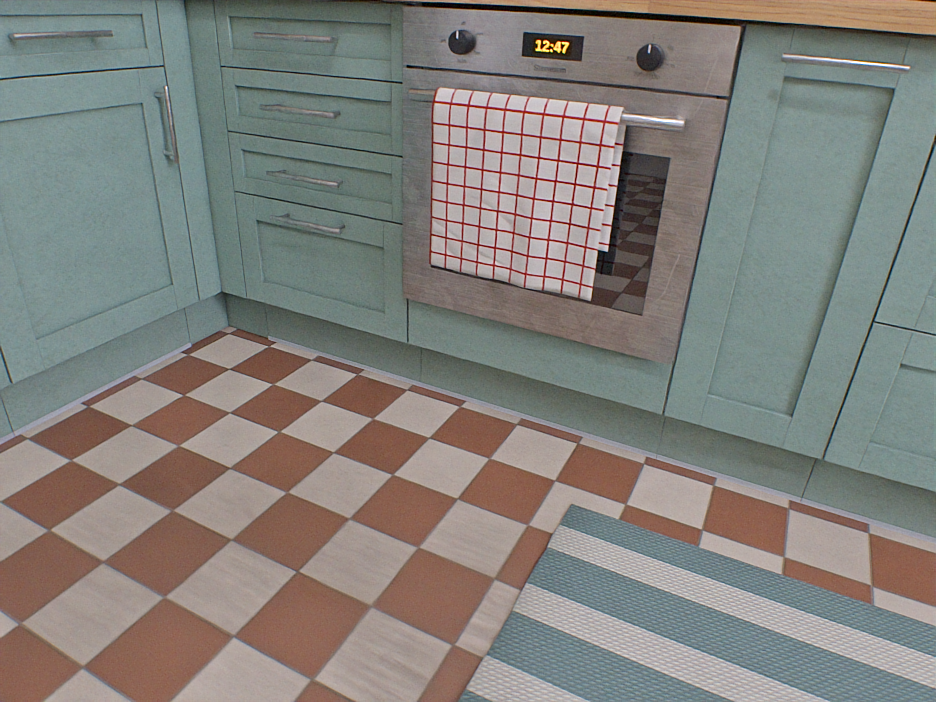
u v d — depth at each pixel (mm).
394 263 1450
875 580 1129
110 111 1338
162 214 1513
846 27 884
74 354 1395
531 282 1198
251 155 1520
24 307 1269
